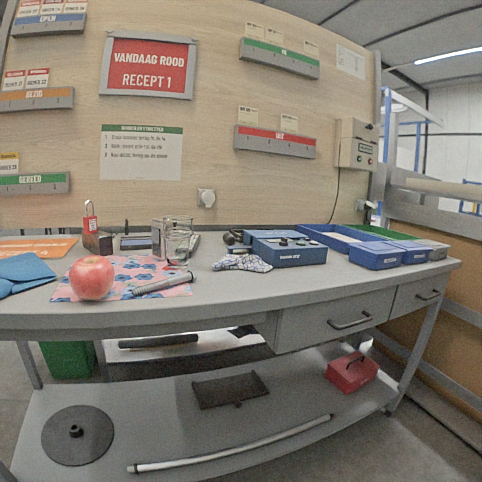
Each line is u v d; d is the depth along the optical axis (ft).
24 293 1.271
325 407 3.154
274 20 2.905
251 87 3.076
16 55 1.912
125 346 3.879
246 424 2.879
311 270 2.134
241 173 3.333
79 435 2.248
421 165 29.163
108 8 2.158
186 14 2.513
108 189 2.786
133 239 2.556
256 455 2.412
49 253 1.978
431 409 3.170
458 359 3.146
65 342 3.688
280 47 2.944
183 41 2.563
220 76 2.901
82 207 2.718
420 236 3.789
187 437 2.603
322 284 1.838
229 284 1.753
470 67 17.286
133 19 2.317
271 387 3.587
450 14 11.350
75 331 1.331
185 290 1.601
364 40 19.616
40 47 2.007
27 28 1.787
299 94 3.335
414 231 3.896
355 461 2.713
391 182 4.244
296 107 3.370
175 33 2.550
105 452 2.164
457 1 9.734
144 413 2.876
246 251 2.588
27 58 1.984
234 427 2.821
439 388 3.478
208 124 3.017
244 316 1.732
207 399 3.244
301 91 3.334
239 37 2.828
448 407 3.113
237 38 2.824
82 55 2.243
